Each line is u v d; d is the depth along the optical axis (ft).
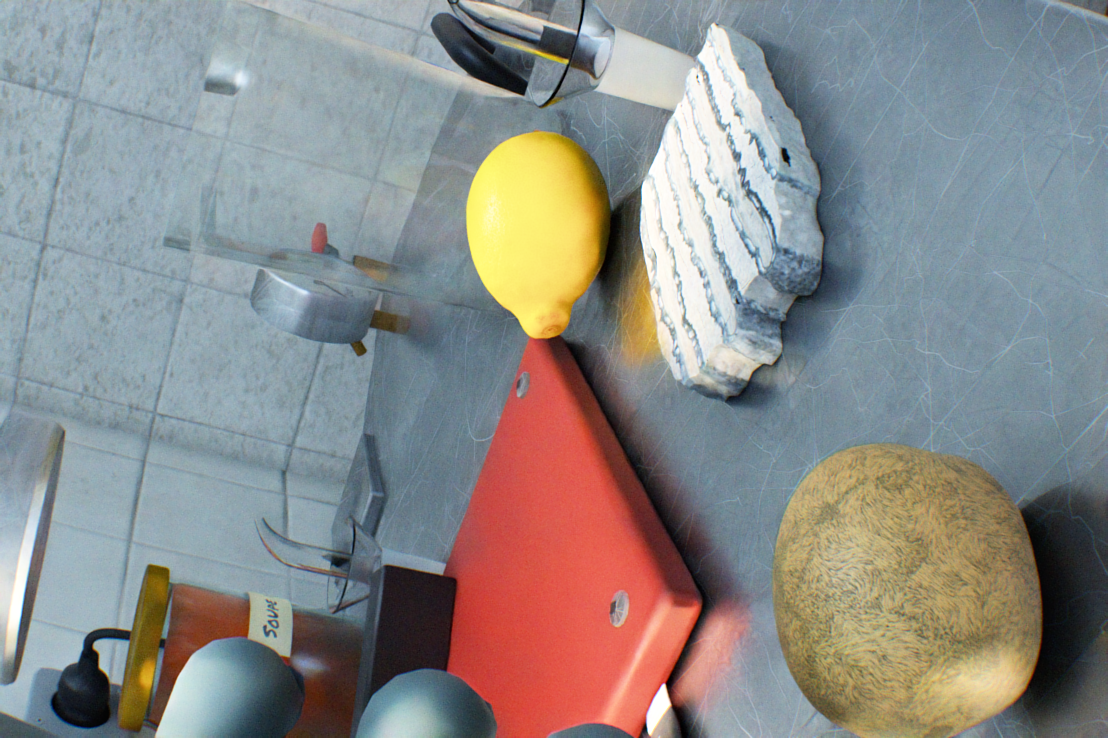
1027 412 0.654
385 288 3.227
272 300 2.797
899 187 0.853
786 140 0.985
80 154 3.748
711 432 1.046
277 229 3.928
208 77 3.735
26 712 2.459
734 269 0.988
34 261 3.835
